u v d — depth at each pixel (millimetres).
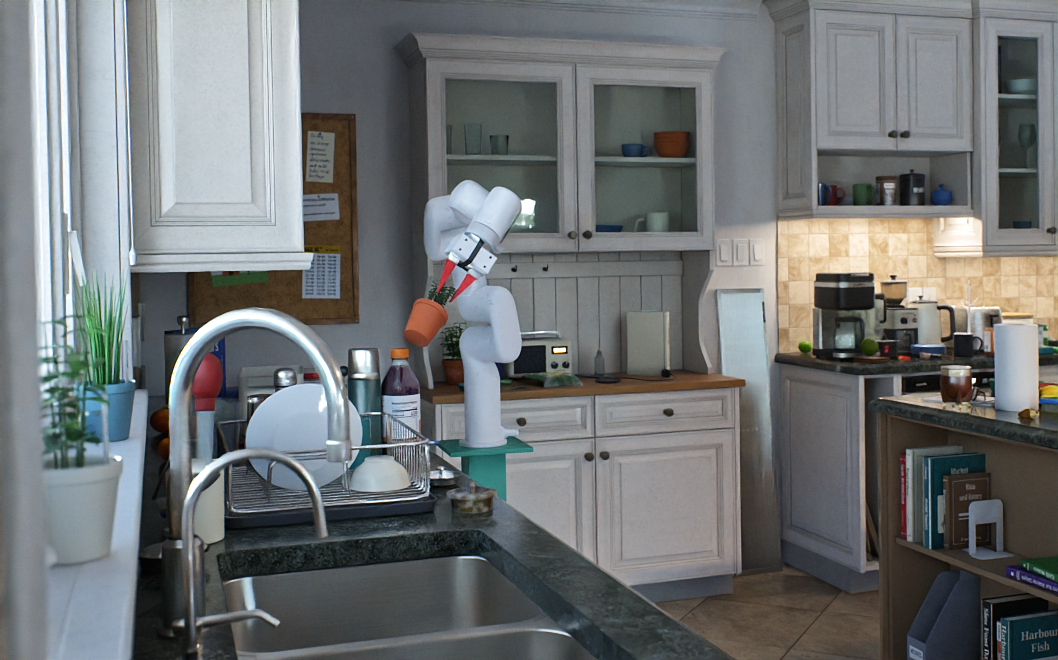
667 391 4489
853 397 4607
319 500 1107
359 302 4543
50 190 1702
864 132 4950
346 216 4511
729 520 4591
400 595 1865
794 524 5079
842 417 4684
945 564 3588
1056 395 3239
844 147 4904
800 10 4903
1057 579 2909
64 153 2079
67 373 936
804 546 4981
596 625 1393
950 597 3425
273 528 1923
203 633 1377
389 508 1989
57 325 1708
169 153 2321
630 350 4767
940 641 3416
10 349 445
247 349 4406
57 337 1709
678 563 4521
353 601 1840
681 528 4519
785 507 5131
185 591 1069
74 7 2128
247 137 2364
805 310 5187
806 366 4895
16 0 450
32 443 470
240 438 2905
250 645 1786
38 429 494
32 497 465
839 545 4735
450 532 1889
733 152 5067
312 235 4469
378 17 4550
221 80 2346
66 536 949
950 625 3426
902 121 5003
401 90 4584
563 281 4804
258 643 1791
